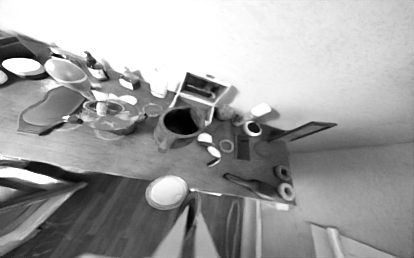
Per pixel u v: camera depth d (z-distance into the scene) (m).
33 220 0.628
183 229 0.099
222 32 0.280
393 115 0.417
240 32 0.273
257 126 0.555
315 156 0.861
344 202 0.642
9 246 0.549
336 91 0.370
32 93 0.328
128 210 0.879
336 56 0.281
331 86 0.357
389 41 0.238
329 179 0.737
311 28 0.242
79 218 0.779
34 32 0.384
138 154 0.345
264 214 0.989
